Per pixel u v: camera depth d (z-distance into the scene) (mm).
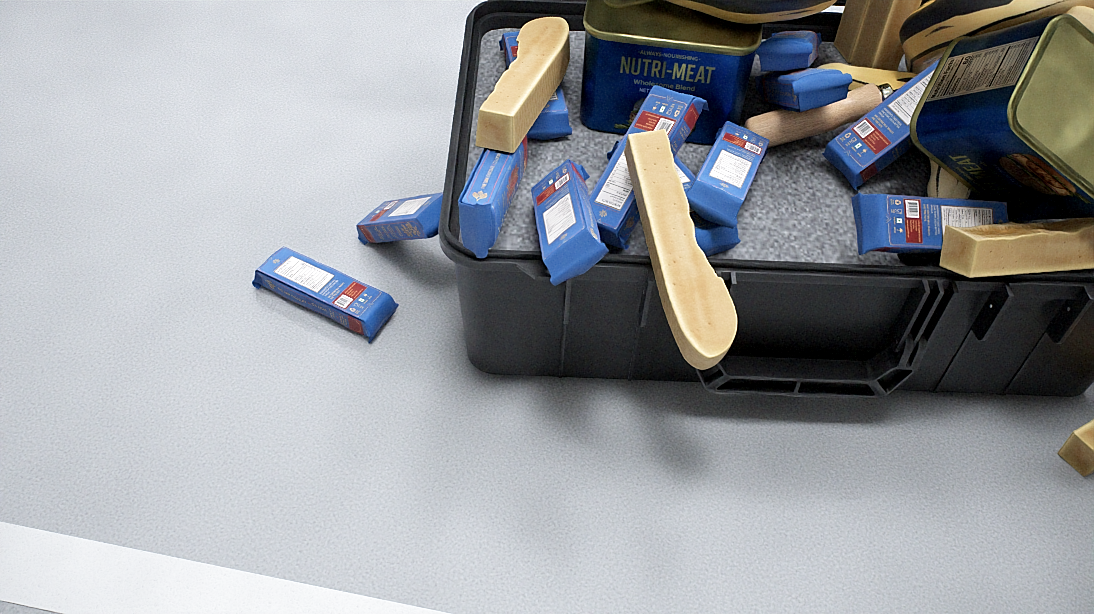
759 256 690
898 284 661
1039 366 741
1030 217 699
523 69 710
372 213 854
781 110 746
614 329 719
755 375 718
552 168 740
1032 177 646
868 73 781
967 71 659
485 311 706
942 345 724
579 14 849
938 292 653
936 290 657
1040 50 611
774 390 729
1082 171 628
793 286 677
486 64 819
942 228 659
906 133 714
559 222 633
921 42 729
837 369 724
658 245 627
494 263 655
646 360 747
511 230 698
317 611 650
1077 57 623
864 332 714
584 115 765
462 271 682
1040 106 615
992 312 673
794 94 688
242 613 647
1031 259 649
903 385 764
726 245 682
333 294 794
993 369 745
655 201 634
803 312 698
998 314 665
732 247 688
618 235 670
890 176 747
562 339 727
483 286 685
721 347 612
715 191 654
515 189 695
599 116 758
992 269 640
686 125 684
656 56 712
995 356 732
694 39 706
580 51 835
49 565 664
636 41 704
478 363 762
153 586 657
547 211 656
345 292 797
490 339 732
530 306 701
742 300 690
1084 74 625
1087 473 731
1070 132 623
